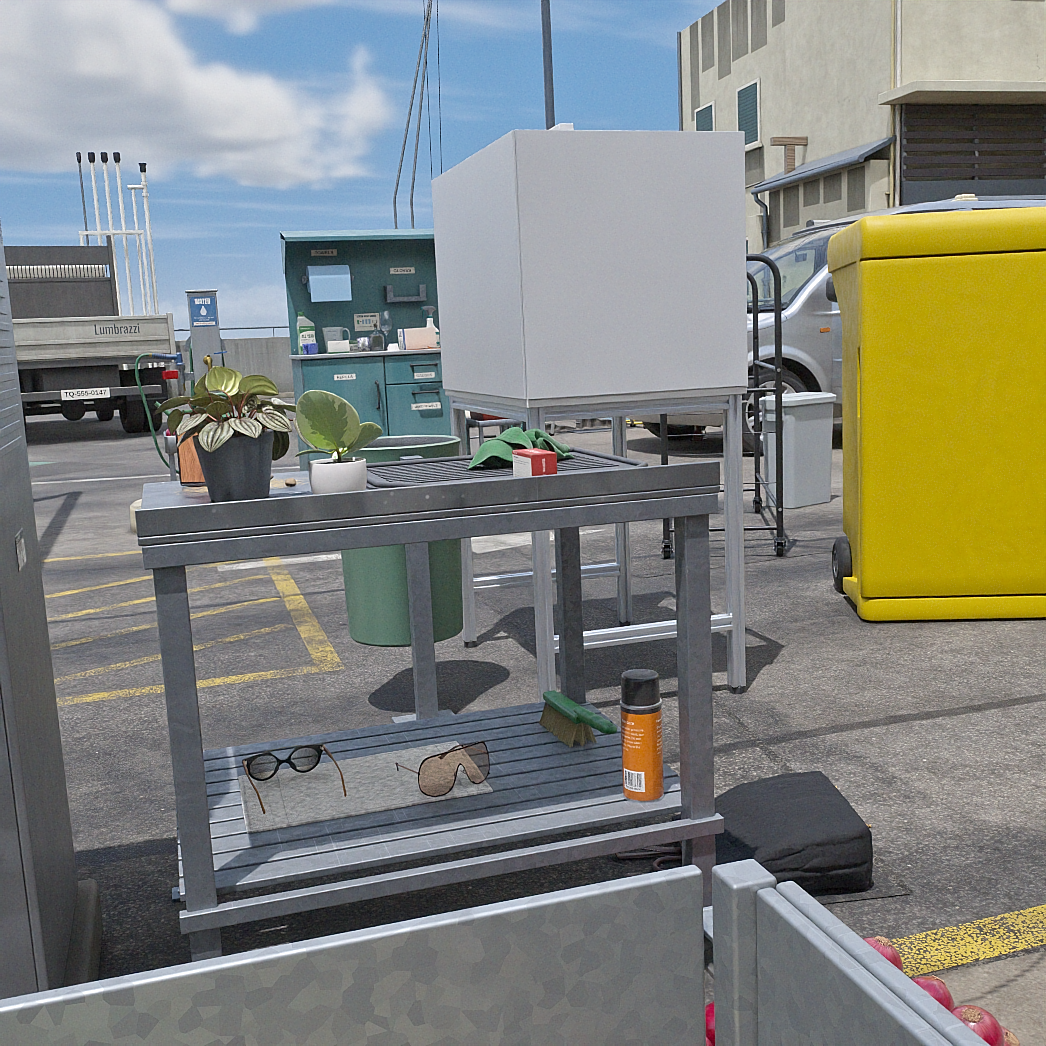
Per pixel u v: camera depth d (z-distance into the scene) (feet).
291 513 4.887
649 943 2.291
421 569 9.483
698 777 5.710
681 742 5.765
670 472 5.391
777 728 9.316
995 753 8.574
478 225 10.010
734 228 9.517
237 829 5.781
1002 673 10.466
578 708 6.705
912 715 9.474
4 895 4.820
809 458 20.316
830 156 62.528
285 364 75.575
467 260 10.462
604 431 37.464
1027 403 11.872
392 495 5.008
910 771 8.309
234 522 4.821
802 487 20.300
